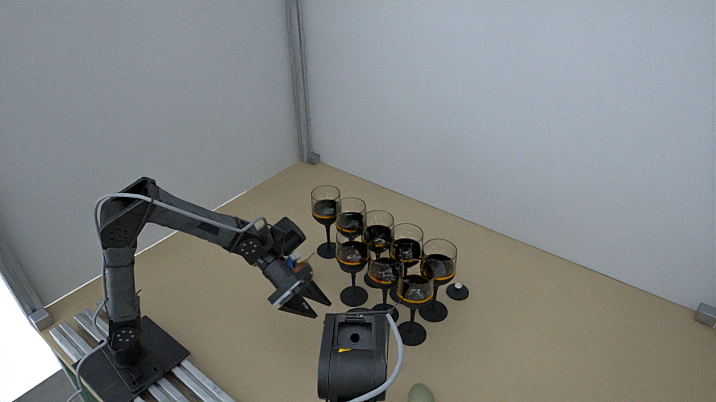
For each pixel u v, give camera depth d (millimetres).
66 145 1164
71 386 1980
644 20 1002
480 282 1318
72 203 1226
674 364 1089
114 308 947
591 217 1281
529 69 1201
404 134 1557
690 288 1203
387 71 1482
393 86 1495
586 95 1144
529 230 1425
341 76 1613
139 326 994
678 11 959
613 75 1087
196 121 1446
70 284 1298
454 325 1193
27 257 1181
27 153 1100
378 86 1532
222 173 1603
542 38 1147
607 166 1191
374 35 1450
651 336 1156
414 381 1061
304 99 1761
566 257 1388
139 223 855
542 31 1140
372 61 1501
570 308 1235
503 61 1234
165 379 1028
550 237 1391
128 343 994
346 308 1245
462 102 1366
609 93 1110
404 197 1676
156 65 1281
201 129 1472
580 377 1064
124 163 1304
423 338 1156
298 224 1552
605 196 1230
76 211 1241
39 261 1208
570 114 1189
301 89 1716
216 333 1181
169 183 1445
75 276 1302
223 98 1499
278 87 1675
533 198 1366
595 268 1345
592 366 1088
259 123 1661
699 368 1079
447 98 1391
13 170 1089
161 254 1435
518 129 1296
